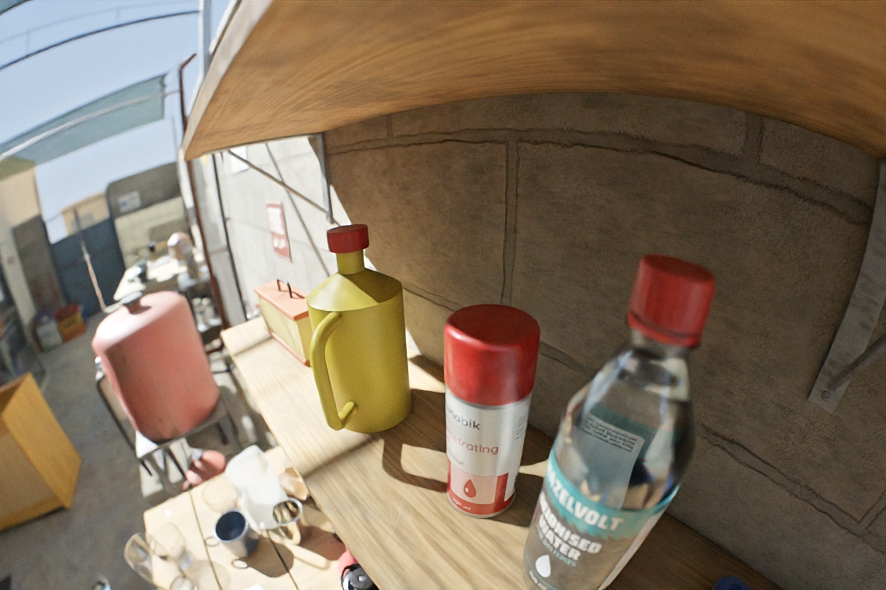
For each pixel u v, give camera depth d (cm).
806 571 18.0
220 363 280.9
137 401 96.4
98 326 417.4
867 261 10.3
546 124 24.7
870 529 12.7
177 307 102.3
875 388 11.9
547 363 36.0
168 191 464.7
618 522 15.9
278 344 58.5
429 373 50.3
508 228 32.9
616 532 16.4
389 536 29.8
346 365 35.5
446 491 33.8
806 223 13.2
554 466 18.5
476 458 26.9
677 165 18.6
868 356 9.4
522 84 20.4
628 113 19.3
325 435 40.4
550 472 19.2
